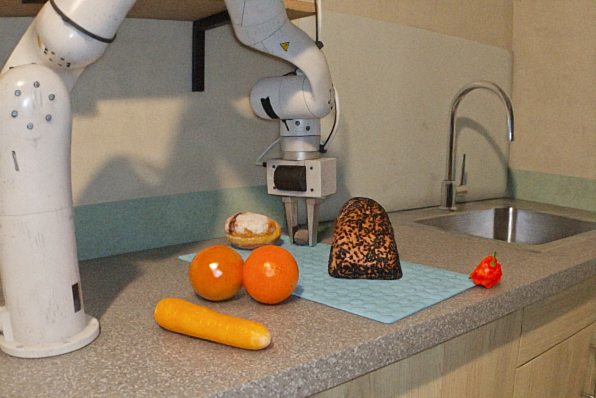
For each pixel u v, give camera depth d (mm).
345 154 1324
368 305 734
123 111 938
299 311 714
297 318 689
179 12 881
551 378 1113
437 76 1494
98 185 938
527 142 1775
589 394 1258
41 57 551
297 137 971
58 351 547
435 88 1498
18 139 484
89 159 914
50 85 490
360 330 656
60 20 491
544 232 1575
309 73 819
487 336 884
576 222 1497
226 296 731
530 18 1665
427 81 1470
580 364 1219
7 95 464
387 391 733
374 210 893
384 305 735
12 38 760
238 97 1101
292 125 967
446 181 1505
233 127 1110
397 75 1386
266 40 773
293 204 1052
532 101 1730
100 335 610
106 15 519
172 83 992
